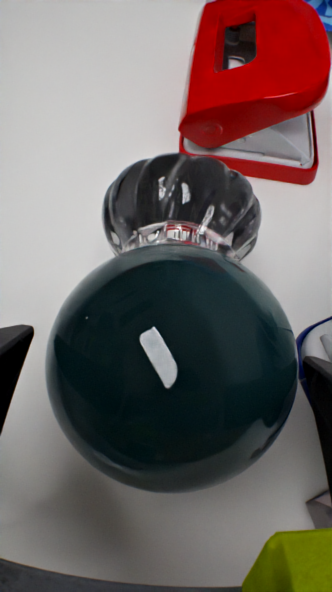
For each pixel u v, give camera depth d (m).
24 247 0.182
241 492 0.151
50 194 0.191
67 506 0.148
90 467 0.153
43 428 0.157
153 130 0.204
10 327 0.109
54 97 0.213
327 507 0.129
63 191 0.192
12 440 0.155
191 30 0.235
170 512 0.148
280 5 0.165
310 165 0.188
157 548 0.143
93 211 0.189
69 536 0.143
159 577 0.139
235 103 0.152
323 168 0.200
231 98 0.152
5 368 0.093
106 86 0.215
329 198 0.194
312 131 0.198
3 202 0.190
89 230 0.185
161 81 0.217
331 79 0.224
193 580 0.138
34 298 0.175
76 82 0.217
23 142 0.202
